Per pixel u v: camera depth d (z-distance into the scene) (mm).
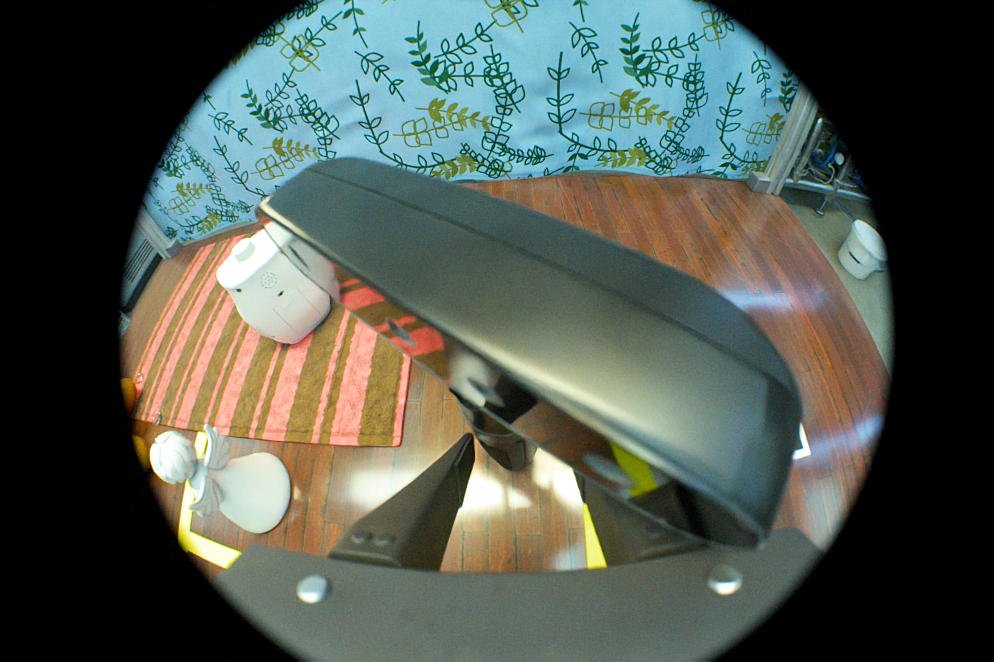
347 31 266
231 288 233
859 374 246
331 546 213
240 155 375
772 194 426
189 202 430
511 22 277
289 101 329
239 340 331
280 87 310
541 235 55
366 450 257
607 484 56
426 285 51
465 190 65
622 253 51
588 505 105
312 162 421
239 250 237
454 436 260
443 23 278
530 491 232
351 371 297
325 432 263
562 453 58
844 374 250
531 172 456
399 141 402
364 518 72
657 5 247
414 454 254
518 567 202
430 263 54
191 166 375
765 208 404
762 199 417
